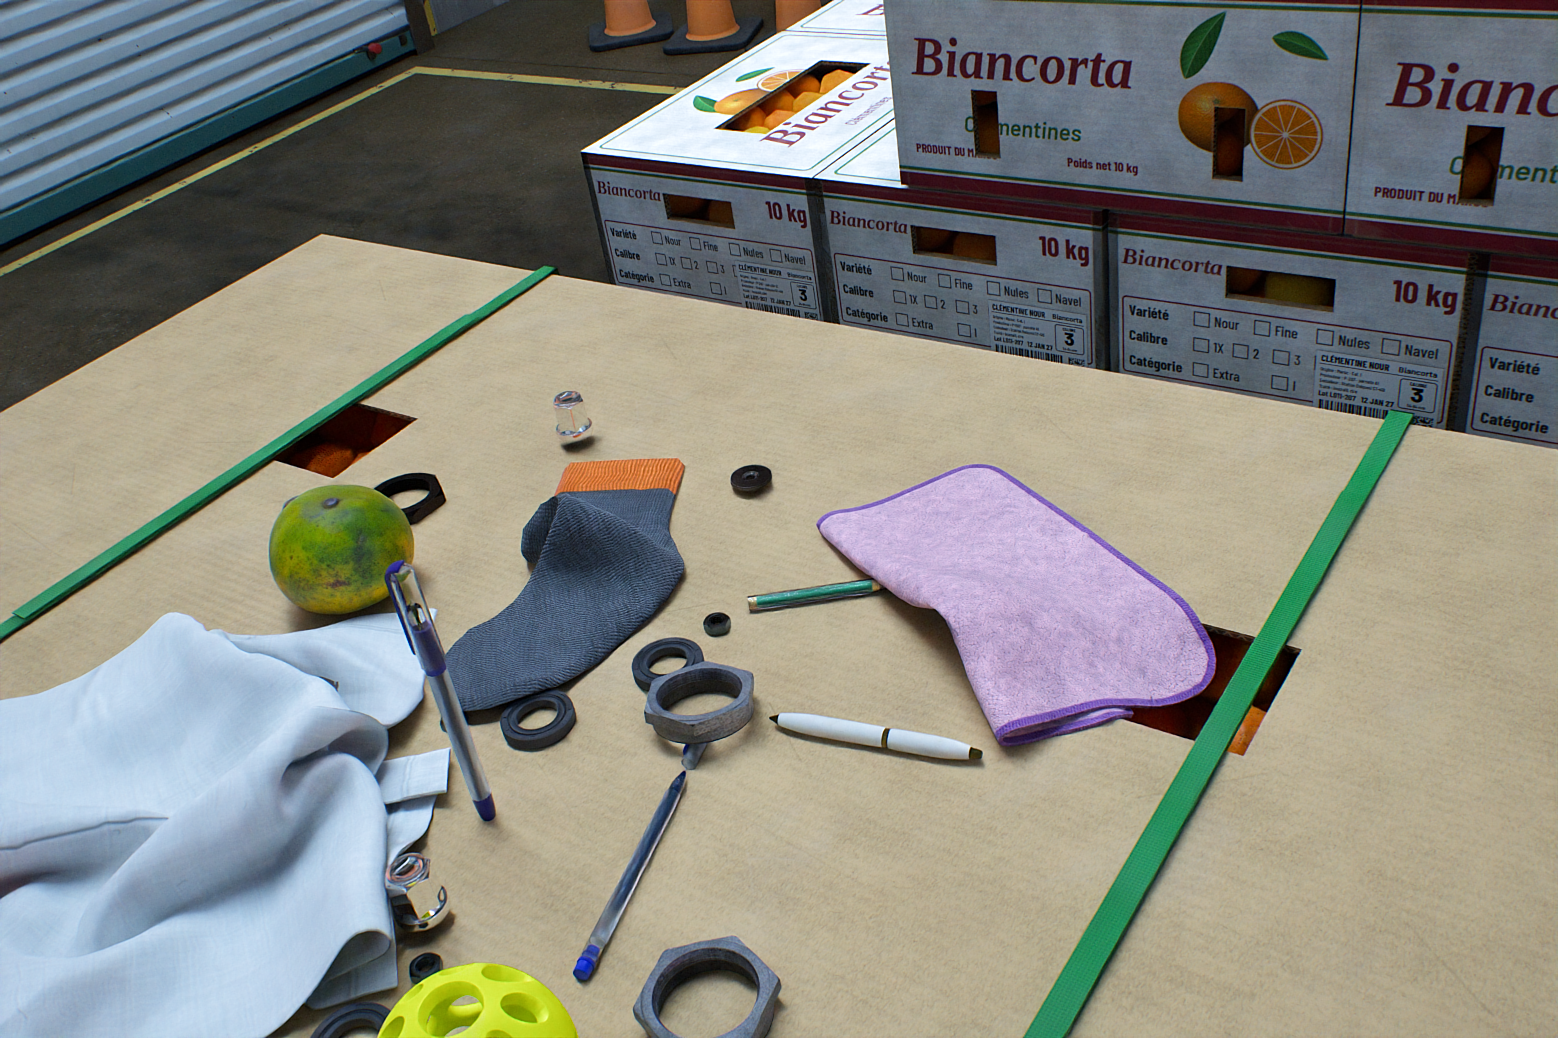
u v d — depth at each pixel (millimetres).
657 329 1085
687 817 673
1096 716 684
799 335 1044
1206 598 745
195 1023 613
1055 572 773
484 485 939
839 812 662
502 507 914
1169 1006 555
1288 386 1266
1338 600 730
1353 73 1093
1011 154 1292
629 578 809
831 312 1514
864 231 1433
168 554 926
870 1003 576
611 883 647
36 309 3555
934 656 739
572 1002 597
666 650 767
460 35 5031
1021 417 912
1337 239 1171
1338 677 686
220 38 4323
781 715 708
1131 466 851
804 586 803
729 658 762
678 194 1544
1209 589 751
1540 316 1115
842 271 1476
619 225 1618
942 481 861
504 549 875
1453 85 1058
